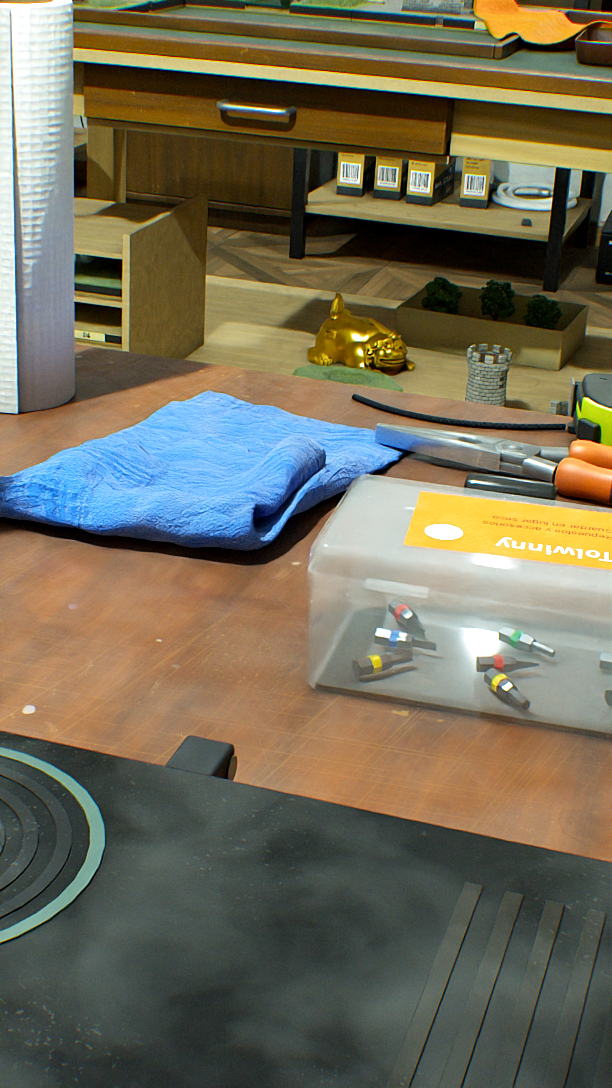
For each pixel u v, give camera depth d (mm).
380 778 574
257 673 640
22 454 844
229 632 671
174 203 4525
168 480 784
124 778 467
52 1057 360
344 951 400
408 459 867
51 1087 352
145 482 775
